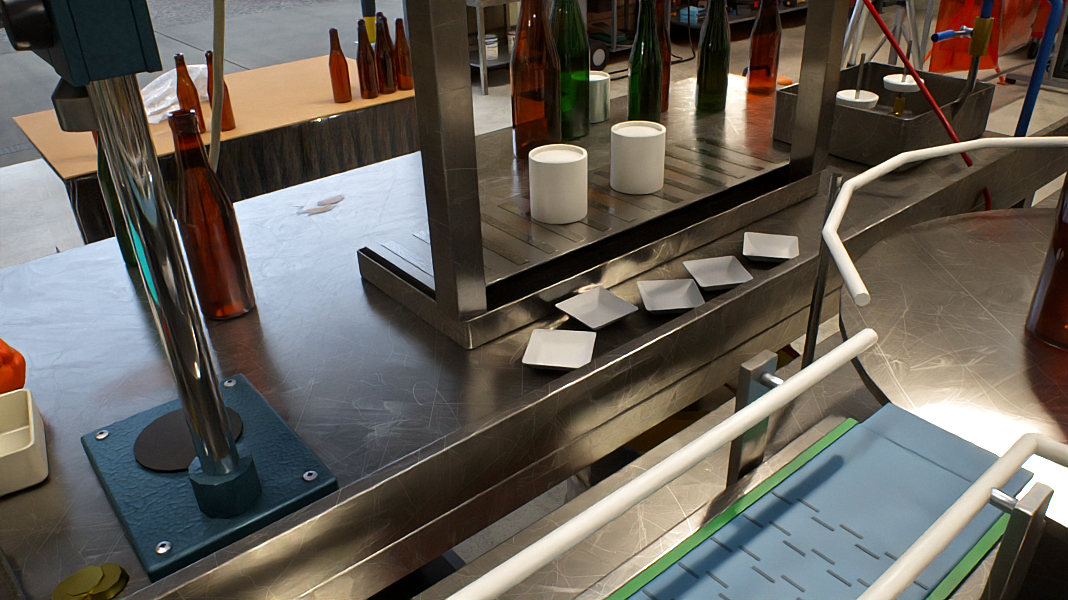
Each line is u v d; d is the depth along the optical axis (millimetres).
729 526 417
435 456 583
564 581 552
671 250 968
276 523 526
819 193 1147
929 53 4907
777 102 1326
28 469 642
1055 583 532
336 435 701
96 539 599
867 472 449
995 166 1082
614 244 1013
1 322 896
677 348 735
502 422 617
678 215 1086
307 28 7099
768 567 392
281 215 1140
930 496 430
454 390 754
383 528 575
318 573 551
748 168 1133
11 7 401
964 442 468
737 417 393
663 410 759
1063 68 5108
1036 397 507
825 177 1201
